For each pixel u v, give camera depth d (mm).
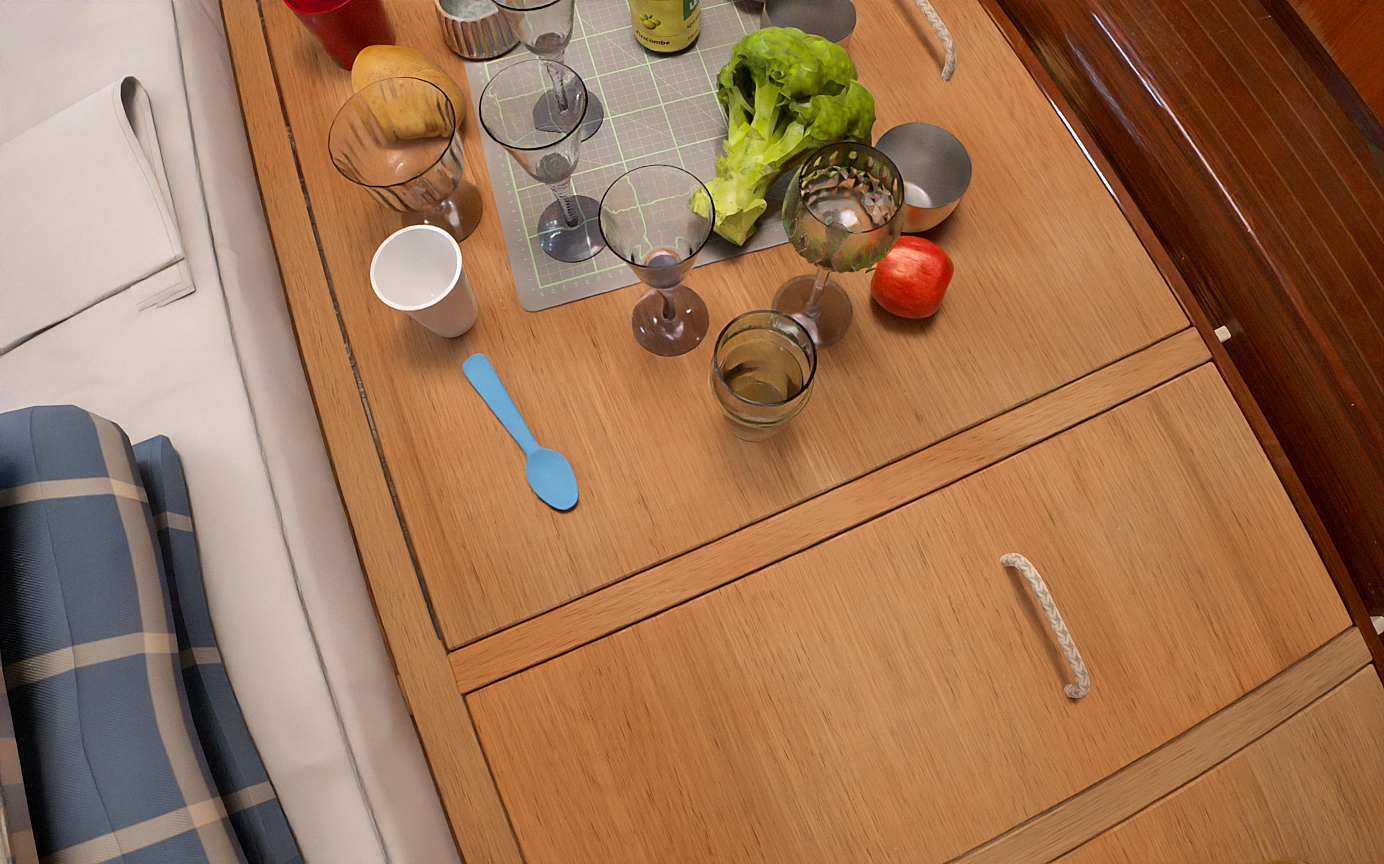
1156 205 682
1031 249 665
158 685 359
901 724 559
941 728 558
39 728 313
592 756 554
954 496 606
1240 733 551
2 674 290
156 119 576
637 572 594
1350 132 1240
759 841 537
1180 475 609
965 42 727
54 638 331
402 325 648
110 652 345
